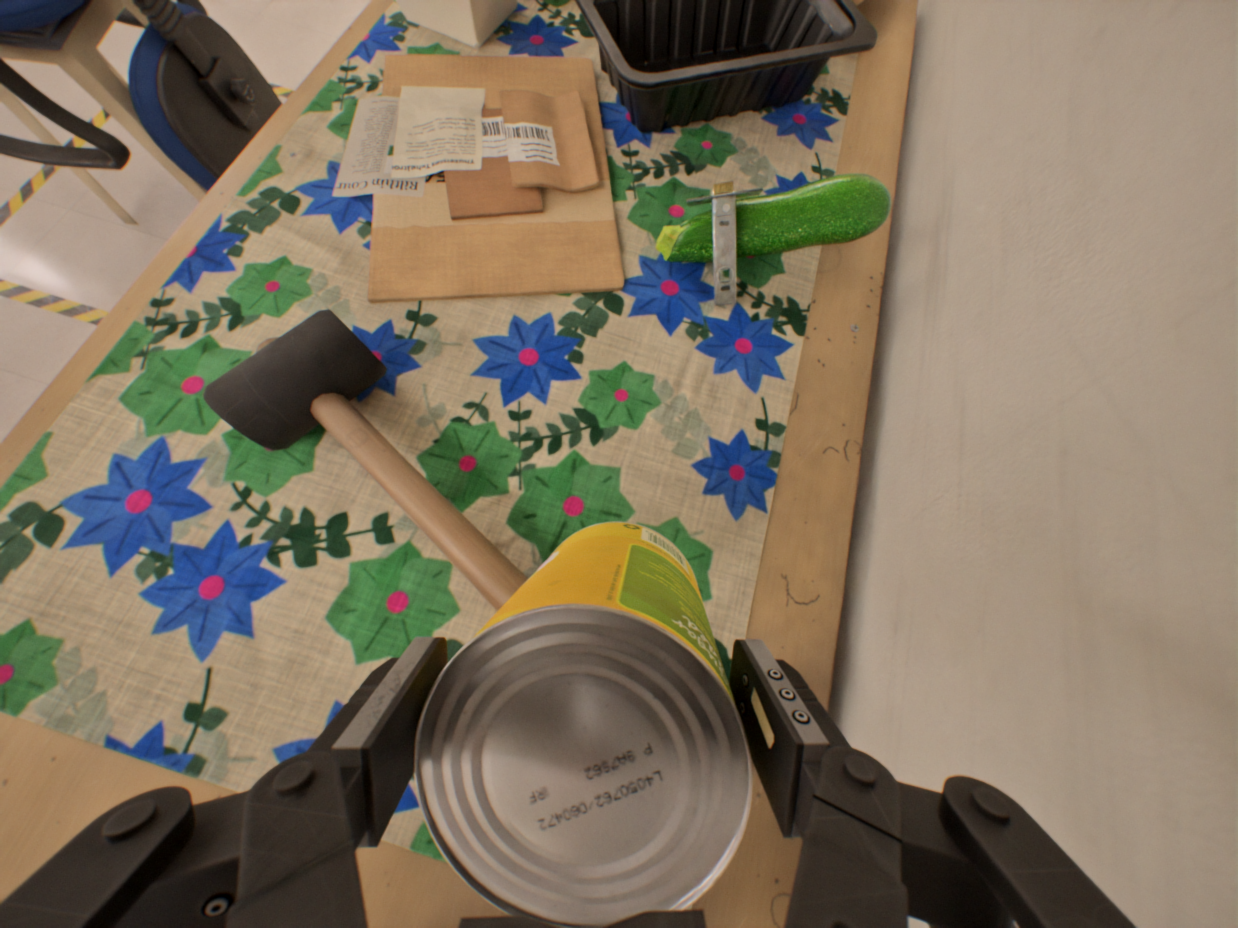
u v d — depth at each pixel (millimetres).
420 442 303
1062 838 152
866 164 427
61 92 1376
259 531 276
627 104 409
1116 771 143
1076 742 157
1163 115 197
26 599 254
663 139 413
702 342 347
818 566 300
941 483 265
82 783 231
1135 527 160
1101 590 164
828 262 385
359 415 274
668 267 367
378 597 270
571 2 466
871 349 360
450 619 270
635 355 338
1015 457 219
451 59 417
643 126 403
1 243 1196
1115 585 160
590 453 311
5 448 280
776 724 87
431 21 424
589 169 375
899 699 245
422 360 322
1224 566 133
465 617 271
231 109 1041
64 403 292
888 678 258
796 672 105
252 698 249
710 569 293
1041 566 189
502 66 420
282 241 344
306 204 356
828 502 315
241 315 321
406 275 338
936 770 208
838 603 294
